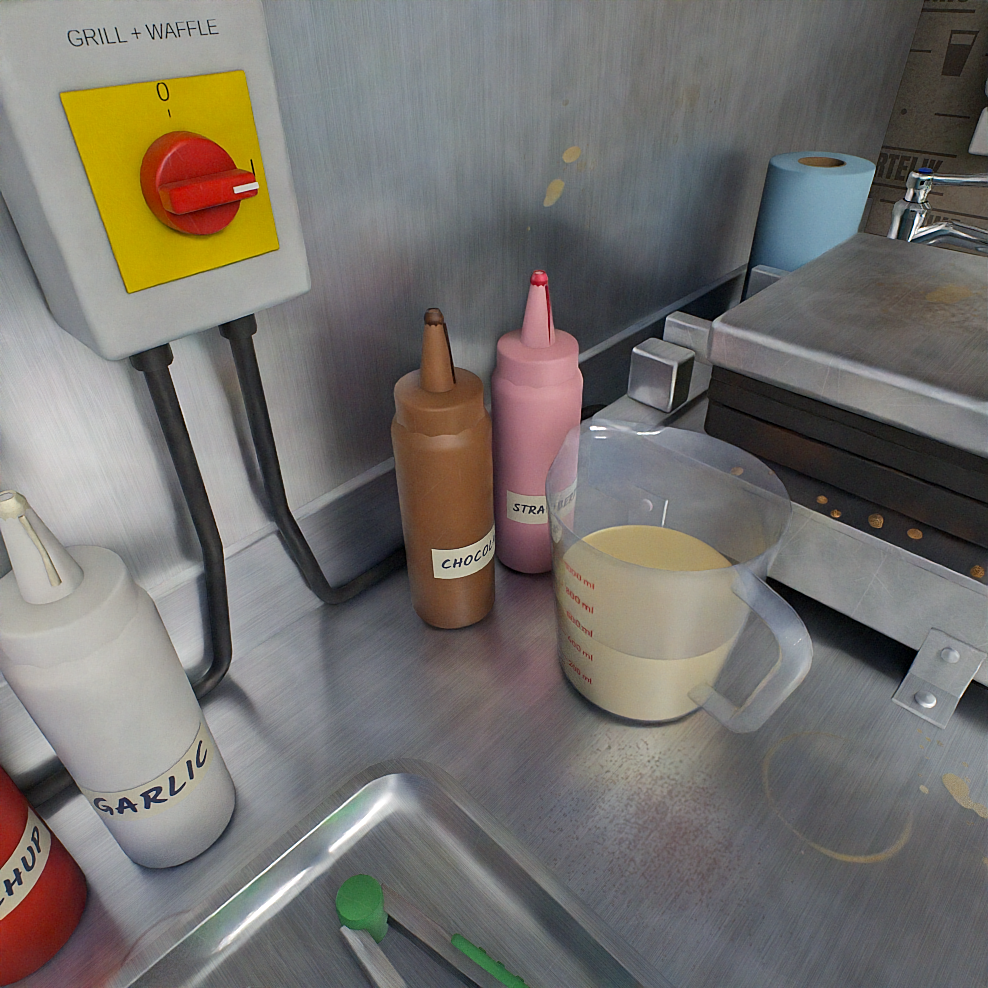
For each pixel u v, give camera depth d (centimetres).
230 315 30.8
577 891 34.4
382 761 40.1
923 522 42.1
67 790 39.1
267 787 39.0
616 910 33.7
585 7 45.9
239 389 38.9
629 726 41.6
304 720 42.3
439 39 39.0
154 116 25.3
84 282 26.1
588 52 47.8
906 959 31.8
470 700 43.3
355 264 41.1
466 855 35.2
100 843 36.7
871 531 41.8
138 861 35.2
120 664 27.7
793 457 46.1
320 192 37.6
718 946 32.4
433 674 44.9
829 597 45.9
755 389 45.8
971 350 40.9
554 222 52.5
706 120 61.6
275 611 46.7
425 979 31.2
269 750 40.8
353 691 43.9
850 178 63.1
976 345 41.4
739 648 46.1
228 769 39.9
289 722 42.3
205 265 28.8
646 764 39.7
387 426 48.5
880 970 31.5
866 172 63.4
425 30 38.2
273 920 33.2
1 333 29.6
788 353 42.5
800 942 32.4
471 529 42.8
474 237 47.1
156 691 29.8
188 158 25.5
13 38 21.8
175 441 34.6
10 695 35.5
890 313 45.1
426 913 33.3
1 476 31.9
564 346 43.1
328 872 34.9
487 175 45.7
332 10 34.1
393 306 44.5
